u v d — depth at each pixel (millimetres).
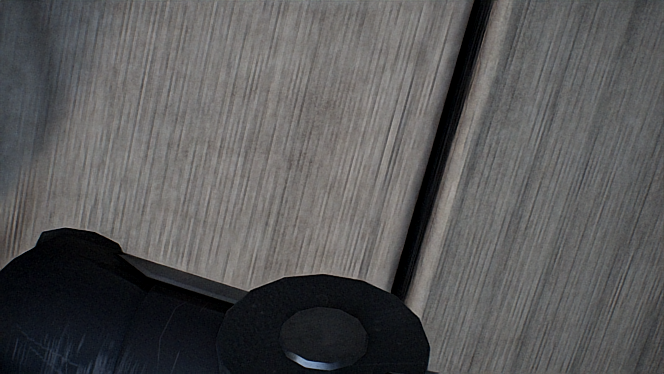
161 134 245
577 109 256
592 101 256
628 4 248
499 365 279
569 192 264
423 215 267
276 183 253
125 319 126
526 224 265
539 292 273
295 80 245
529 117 255
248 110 246
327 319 124
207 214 254
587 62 252
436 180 262
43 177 245
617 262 273
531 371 281
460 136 256
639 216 269
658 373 287
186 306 126
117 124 243
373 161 254
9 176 244
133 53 238
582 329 279
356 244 261
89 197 249
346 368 121
